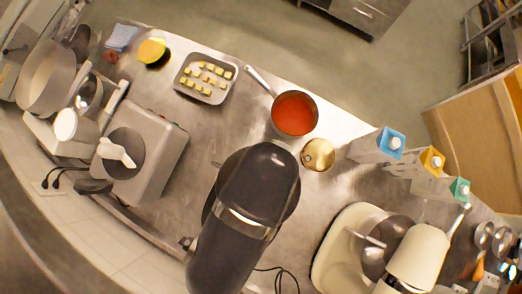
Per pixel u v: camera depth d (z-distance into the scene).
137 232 0.597
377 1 1.182
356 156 0.587
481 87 0.888
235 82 0.706
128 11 1.719
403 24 1.706
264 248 0.336
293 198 0.526
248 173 0.332
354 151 0.600
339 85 1.601
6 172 0.080
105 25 1.702
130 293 0.086
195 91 0.701
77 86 0.477
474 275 0.568
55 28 0.701
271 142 0.377
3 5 0.736
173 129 0.530
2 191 0.066
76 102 0.672
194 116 0.690
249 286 0.576
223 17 1.687
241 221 0.309
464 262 0.609
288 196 0.346
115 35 0.731
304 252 0.632
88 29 1.033
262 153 0.338
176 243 0.620
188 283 0.314
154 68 0.715
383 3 1.168
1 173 0.075
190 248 0.330
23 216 0.069
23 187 0.087
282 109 0.673
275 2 1.712
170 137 0.529
